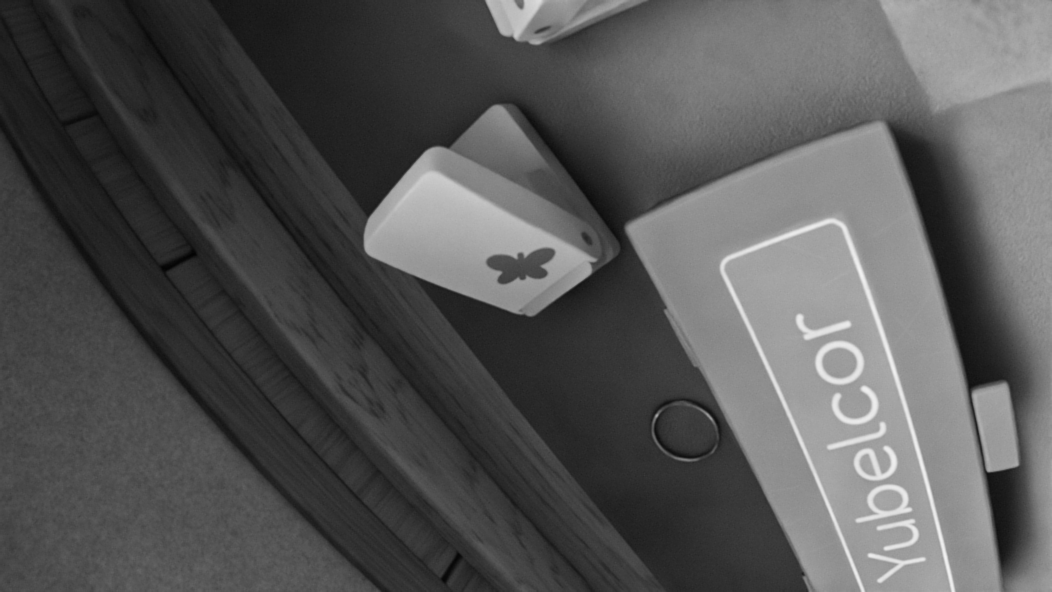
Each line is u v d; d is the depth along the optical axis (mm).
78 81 79
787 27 124
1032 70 118
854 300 164
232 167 155
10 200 73
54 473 109
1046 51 112
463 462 272
